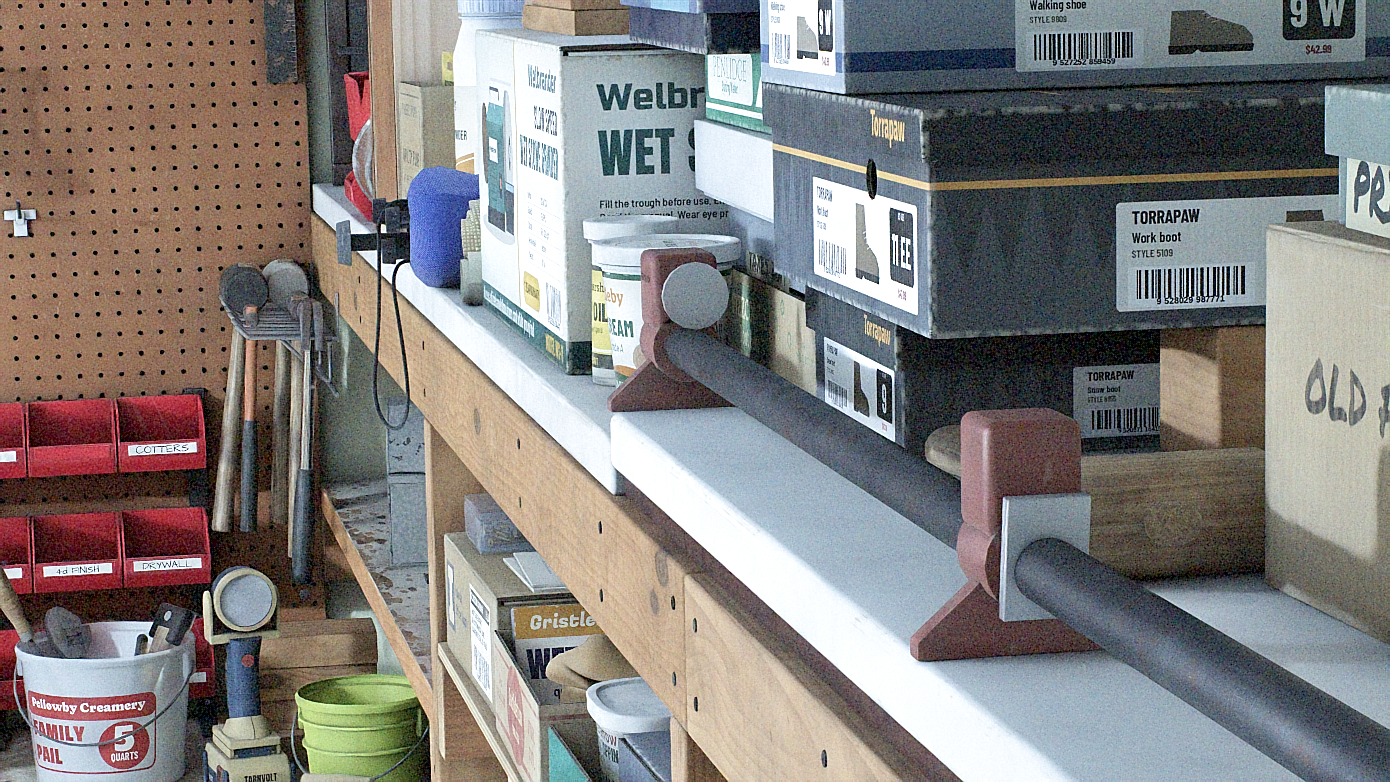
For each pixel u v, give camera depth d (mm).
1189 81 1792
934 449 1717
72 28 3987
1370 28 1810
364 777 3628
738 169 2109
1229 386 1649
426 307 2912
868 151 1716
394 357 3164
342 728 3632
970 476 1292
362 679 3775
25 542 4040
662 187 2267
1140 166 1623
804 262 1873
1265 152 1635
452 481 2916
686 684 1760
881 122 1669
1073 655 1297
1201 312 1640
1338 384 1335
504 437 2418
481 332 2552
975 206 1609
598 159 2256
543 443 2226
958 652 1293
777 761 1538
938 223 1607
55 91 3993
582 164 2254
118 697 3740
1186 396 1693
